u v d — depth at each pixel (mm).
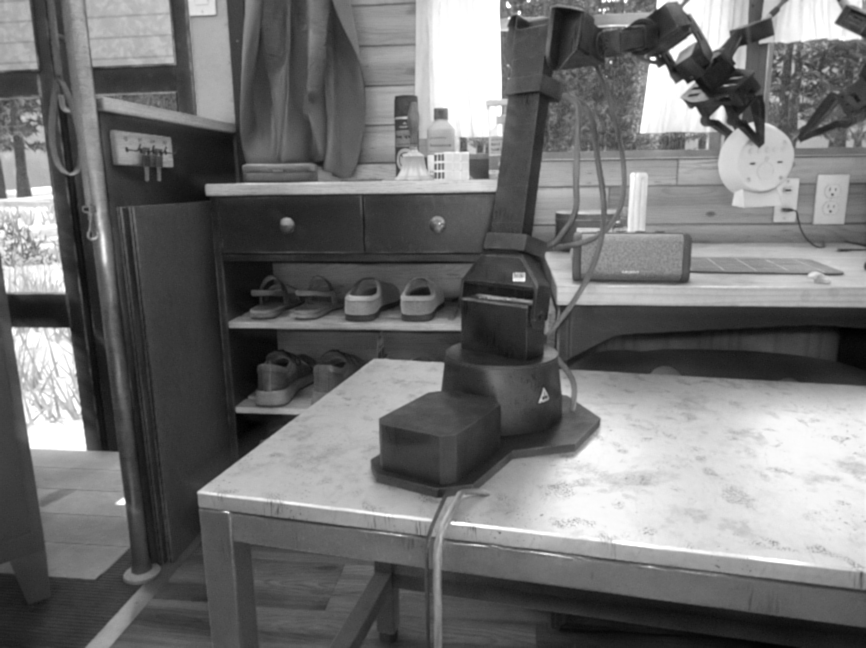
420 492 584
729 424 738
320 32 1494
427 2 1550
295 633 1142
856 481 595
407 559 555
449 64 1579
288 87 1520
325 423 760
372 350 1781
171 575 1317
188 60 1695
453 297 1726
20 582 1208
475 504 564
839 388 858
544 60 692
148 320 1254
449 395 680
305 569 1332
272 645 1113
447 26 1557
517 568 531
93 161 1136
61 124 1780
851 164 1539
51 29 1060
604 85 848
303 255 1430
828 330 1614
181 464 1387
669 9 854
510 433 692
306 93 1580
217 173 1612
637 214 1111
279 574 1316
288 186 1390
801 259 1229
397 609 1113
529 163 699
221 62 1666
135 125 1259
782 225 1586
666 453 663
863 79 842
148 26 1683
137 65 1708
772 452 661
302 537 578
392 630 1101
